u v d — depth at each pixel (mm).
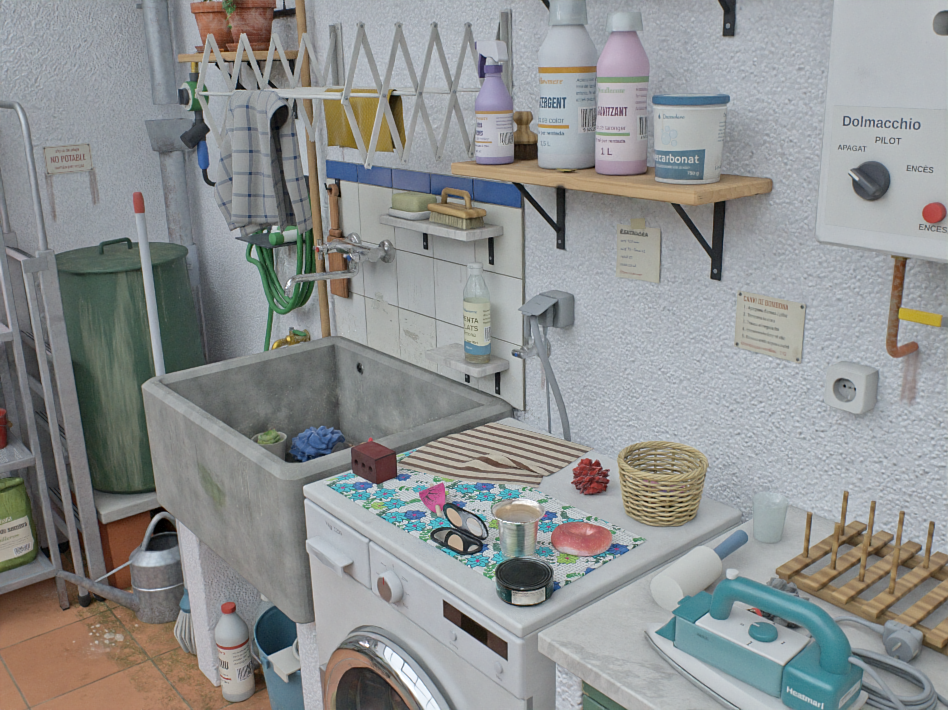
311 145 2492
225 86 2899
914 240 1131
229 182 2068
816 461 1541
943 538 1394
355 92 1942
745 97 1500
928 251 1121
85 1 2919
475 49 1746
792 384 1545
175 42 3116
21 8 2808
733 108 1521
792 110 1439
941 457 1372
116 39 3005
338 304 2618
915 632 1172
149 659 2629
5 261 2542
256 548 1931
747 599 1086
